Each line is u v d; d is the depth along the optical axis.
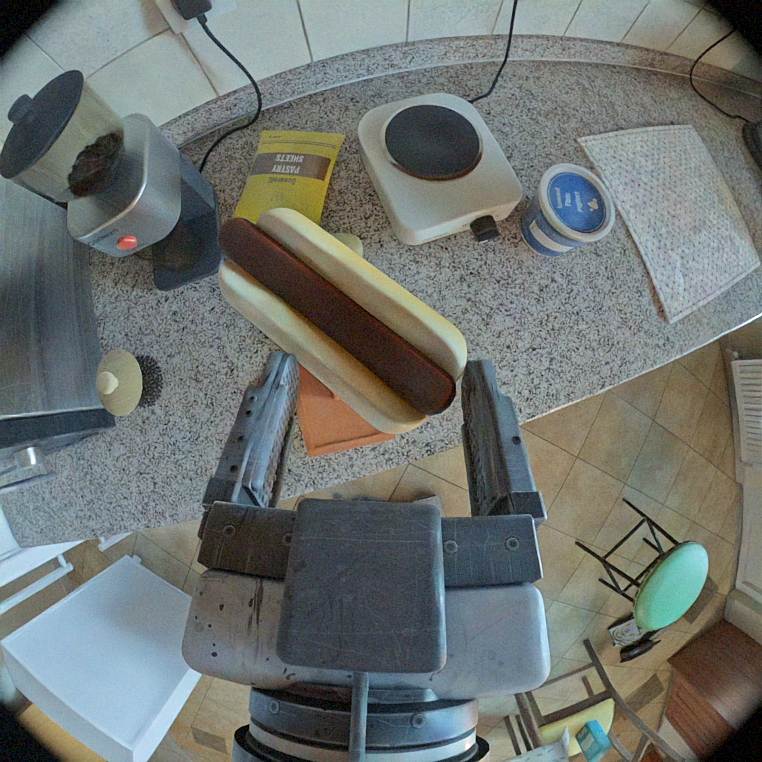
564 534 1.323
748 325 1.085
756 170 0.407
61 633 0.700
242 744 0.058
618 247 0.418
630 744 1.337
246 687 1.359
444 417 0.424
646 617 0.828
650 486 1.315
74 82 0.138
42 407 0.285
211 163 0.424
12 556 0.429
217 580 0.073
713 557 1.313
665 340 0.418
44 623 0.681
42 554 0.513
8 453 0.252
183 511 0.431
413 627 0.052
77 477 0.434
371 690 0.055
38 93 0.138
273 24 0.281
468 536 0.085
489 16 0.325
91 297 0.412
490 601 0.072
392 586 0.057
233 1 0.221
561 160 0.417
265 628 0.066
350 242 0.377
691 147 0.407
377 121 0.363
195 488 0.430
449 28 0.348
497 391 0.137
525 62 0.414
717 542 1.311
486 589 0.075
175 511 0.431
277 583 0.075
